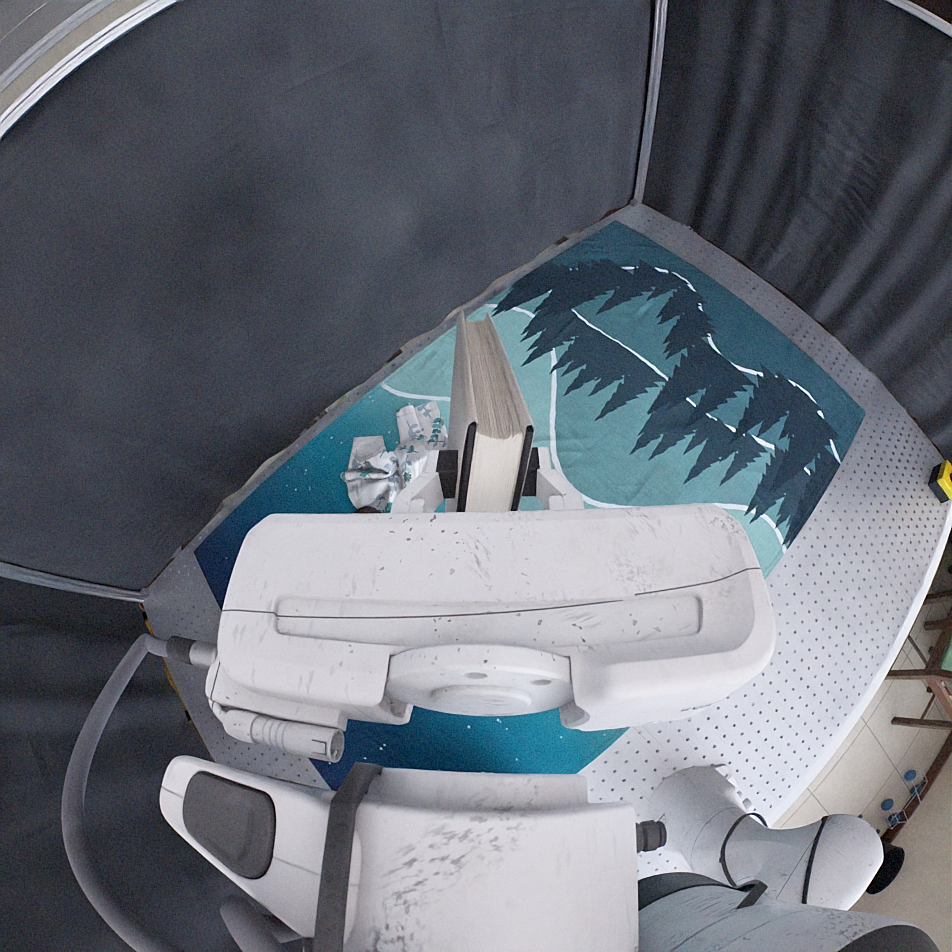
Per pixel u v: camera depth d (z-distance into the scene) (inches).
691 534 5.15
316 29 10.54
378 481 28.72
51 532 18.70
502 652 3.81
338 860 2.00
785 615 22.22
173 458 24.35
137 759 17.65
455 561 5.24
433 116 18.46
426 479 6.86
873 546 22.17
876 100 10.60
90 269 12.28
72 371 14.76
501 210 28.65
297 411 30.87
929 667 29.36
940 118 7.31
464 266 31.04
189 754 22.30
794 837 8.89
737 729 20.24
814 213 22.36
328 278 23.58
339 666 4.25
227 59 9.48
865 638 20.06
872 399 26.03
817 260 25.41
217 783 2.72
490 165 24.34
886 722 38.90
